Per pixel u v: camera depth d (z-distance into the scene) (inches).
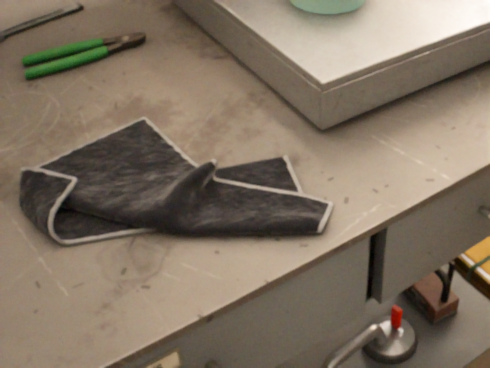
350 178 27.83
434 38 31.63
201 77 33.06
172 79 32.76
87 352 20.03
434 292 54.74
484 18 33.68
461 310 55.86
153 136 28.91
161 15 38.02
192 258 23.71
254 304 24.05
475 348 52.83
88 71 32.91
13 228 23.92
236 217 24.89
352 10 33.26
